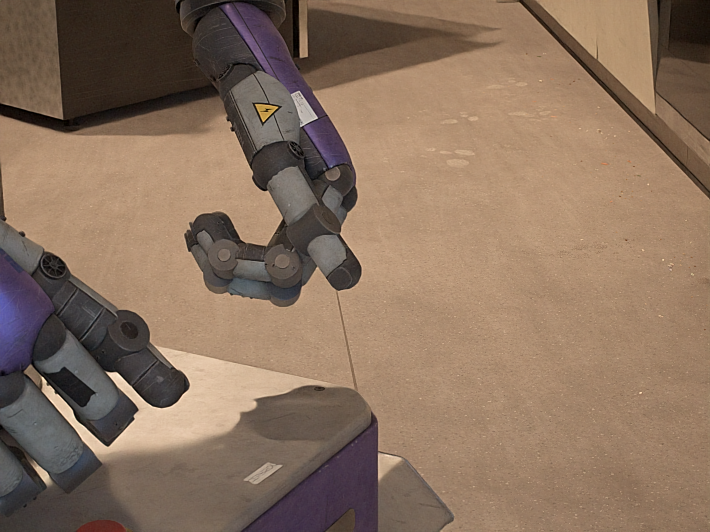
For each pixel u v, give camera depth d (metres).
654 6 2.755
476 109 3.297
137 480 1.154
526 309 2.240
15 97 3.204
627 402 1.948
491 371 2.039
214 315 2.225
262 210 2.670
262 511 1.131
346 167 1.246
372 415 1.284
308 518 1.188
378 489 1.378
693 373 2.029
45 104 3.142
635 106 3.198
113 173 2.878
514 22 4.146
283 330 2.172
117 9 3.151
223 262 1.225
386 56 3.773
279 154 1.211
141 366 0.990
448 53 3.801
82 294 0.985
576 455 1.815
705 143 2.519
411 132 3.130
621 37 2.993
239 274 1.229
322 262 1.192
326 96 3.409
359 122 3.204
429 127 3.165
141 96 3.247
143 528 1.088
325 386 1.308
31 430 0.956
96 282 2.351
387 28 4.082
